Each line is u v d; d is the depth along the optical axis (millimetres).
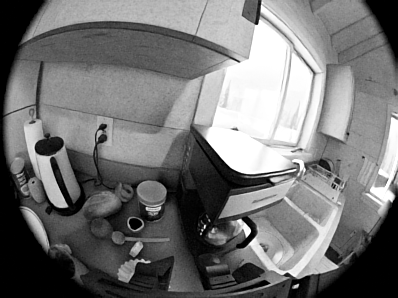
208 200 187
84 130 326
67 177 177
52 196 107
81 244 90
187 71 287
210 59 163
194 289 106
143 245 205
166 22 89
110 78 322
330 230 226
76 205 185
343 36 533
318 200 545
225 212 156
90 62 272
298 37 529
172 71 326
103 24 70
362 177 490
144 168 430
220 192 161
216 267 56
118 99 353
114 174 391
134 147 417
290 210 475
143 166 438
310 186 699
